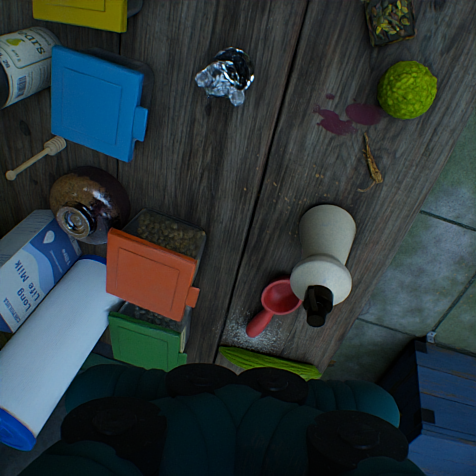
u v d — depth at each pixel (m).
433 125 0.410
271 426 0.066
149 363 0.655
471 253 1.451
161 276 0.517
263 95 0.437
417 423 1.419
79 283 0.607
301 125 0.447
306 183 0.489
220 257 0.596
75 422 0.059
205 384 0.077
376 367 1.968
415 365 1.621
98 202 0.523
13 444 0.480
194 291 0.523
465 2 0.333
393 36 0.355
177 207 0.559
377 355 1.912
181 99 0.462
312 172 0.479
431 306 1.650
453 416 1.431
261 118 0.454
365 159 0.452
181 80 0.448
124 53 0.443
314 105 0.430
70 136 0.449
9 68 0.378
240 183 0.512
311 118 0.439
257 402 0.071
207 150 0.495
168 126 0.487
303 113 0.438
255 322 0.626
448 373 1.603
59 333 0.535
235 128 0.468
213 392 0.075
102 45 0.443
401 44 0.371
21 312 0.533
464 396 1.517
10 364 0.476
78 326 0.564
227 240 0.574
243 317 0.665
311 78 0.413
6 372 0.466
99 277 0.631
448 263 1.503
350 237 0.469
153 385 0.077
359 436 0.062
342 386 0.082
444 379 1.571
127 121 0.421
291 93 0.428
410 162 0.441
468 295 1.569
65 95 0.417
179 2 0.396
